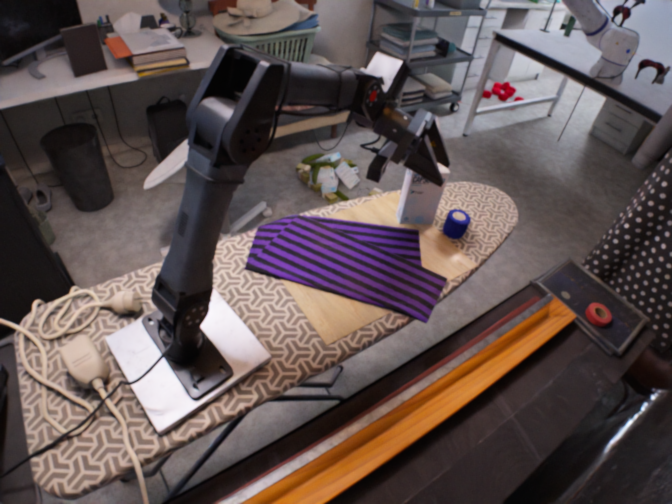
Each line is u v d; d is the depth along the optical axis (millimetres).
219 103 435
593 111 3921
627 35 1859
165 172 1529
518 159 2938
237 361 623
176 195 2217
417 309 748
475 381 759
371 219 922
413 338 1711
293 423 1399
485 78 2736
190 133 451
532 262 2136
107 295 697
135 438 533
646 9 2599
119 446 522
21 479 507
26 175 2194
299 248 827
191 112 444
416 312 739
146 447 526
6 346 649
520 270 2080
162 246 1932
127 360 600
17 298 1451
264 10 2014
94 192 1976
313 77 490
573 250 2250
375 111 632
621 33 1874
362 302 749
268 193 2312
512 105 3148
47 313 642
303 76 476
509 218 987
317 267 796
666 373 1132
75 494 473
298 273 776
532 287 1013
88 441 519
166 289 534
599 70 2041
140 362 601
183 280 505
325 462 627
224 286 743
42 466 485
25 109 1974
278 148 2670
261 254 805
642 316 952
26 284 1450
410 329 1742
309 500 584
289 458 646
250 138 440
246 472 638
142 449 523
